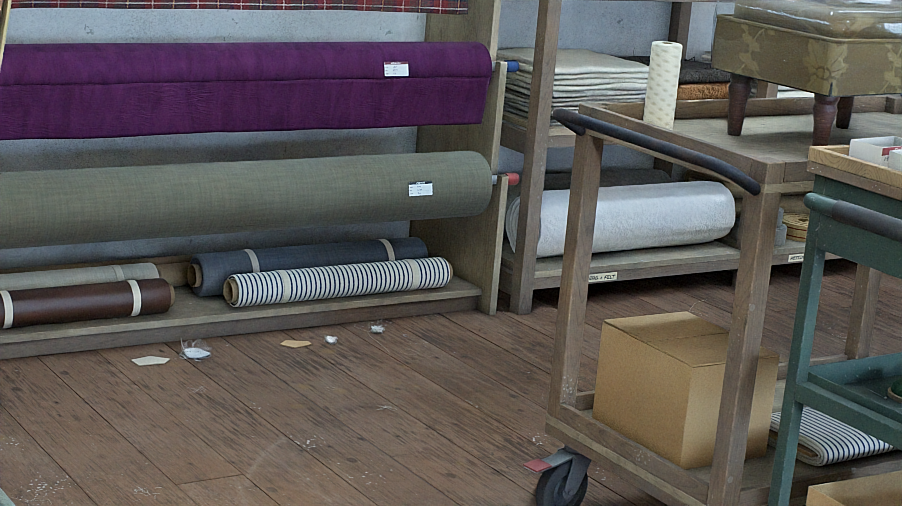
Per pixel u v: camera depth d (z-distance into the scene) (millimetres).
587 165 3157
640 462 3077
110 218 3873
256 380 3947
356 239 4844
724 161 2829
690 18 5304
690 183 5012
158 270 4267
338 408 3813
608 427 3169
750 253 2792
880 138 2645
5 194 3741
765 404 3149
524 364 4229
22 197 3759
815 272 2657
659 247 5014
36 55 3772
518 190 4881
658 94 3093
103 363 3970
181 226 3991
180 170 4000
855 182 2548
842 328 4776
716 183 5066
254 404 3791
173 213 3958
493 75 4509
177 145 4459
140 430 3581
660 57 3077
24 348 3957
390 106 4278
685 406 3052
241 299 4244
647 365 3143
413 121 4328
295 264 4423
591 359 4311
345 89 4194
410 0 4294
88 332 4020
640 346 3158
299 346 4208
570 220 3205
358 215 4255
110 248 4432
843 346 4607
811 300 2669
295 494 3323
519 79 4704
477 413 3857
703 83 4895
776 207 2777
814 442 3147
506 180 4520
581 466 3293
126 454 3448
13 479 3275
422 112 4335
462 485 3440
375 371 4080
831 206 2476
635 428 3187
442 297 4564
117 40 4290
